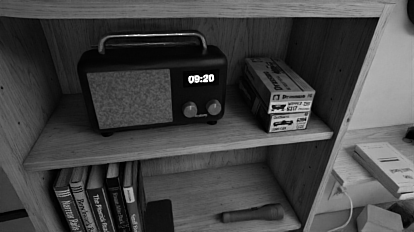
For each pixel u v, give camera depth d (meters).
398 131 0.960
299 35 0.646
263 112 0.539
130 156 0.469
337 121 0.535
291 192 0.758
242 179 0.846
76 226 0.548
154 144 0.487
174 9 0.343
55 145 0.474
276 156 0.835
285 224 0.710
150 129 0.528
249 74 0.615
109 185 0.509
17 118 0.428
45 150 0.461
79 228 0.554
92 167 0.550
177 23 0.613
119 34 0.433
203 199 0.771
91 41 0.593
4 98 0.400
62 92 0.640
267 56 0.708
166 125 0.512
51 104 0.568
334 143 0.551
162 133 0.517
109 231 0.567
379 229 1.062
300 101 0.504
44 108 0.531
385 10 0.409
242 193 0.797
